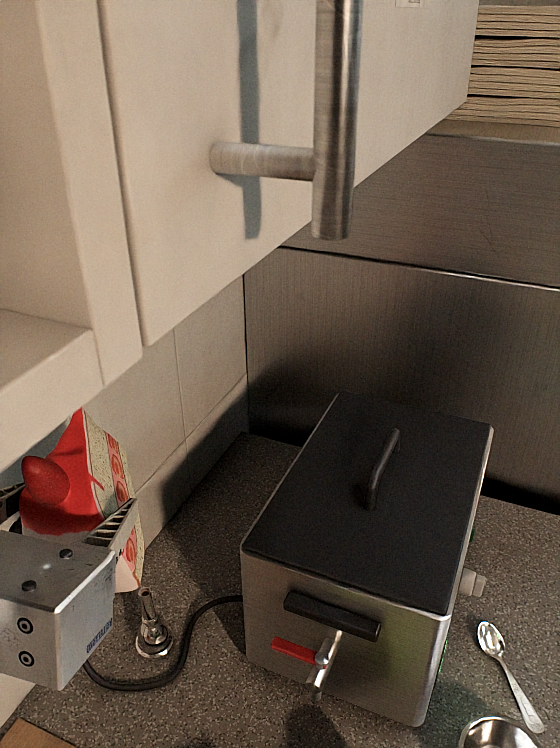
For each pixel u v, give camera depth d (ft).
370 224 2.569
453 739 1.925
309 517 1.931
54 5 0.372
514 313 2.494
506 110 2.442
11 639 0.806
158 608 2.384
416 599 1.654
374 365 2.906
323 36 0.484
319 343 2.977
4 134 0.422
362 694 1.939
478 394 2.748
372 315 2.779
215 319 2.817
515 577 2.486
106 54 0.432
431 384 2.826
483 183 2.296
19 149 0.423
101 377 0.504
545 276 2.368
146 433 2.463
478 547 2.632
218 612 2.366
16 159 0.428
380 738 1.935
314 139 0.536
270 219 0.751
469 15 1.787
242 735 1.950
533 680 2.093
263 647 2.043
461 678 2.109
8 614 0.797
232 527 2.758
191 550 2.642
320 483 2.068
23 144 0.419
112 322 0.500
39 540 0.936
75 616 0.821
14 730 1.950
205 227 0.608
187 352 2.638
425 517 1.922
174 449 2.713
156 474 2.609
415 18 1.202
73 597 0.810
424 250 2.525
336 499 2.000
